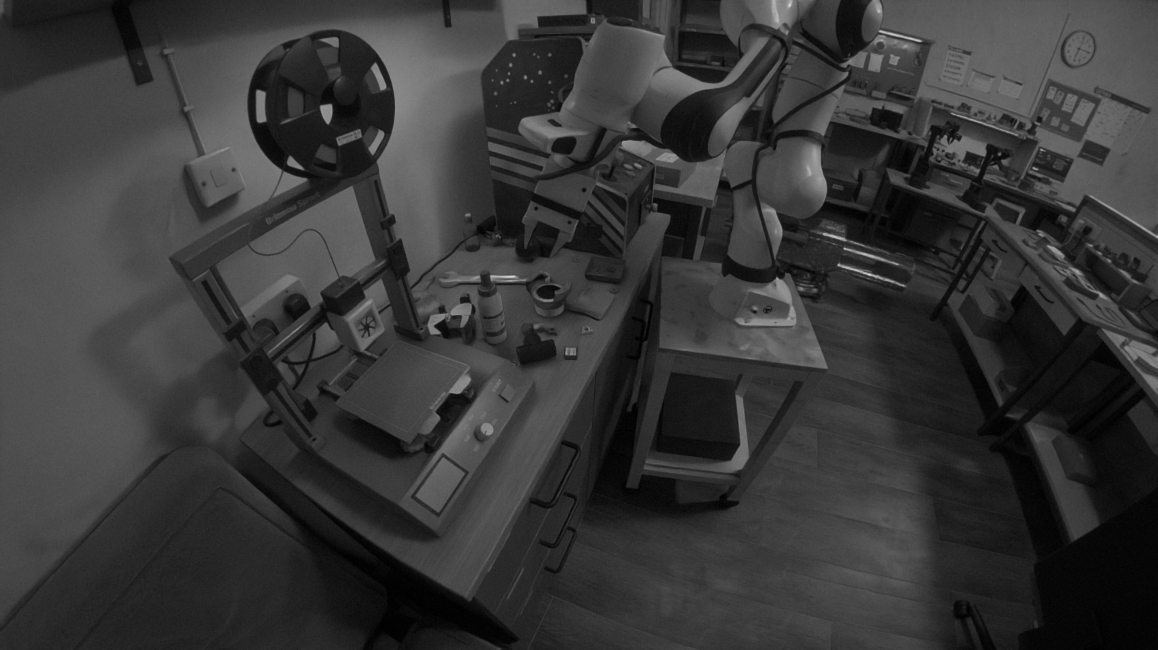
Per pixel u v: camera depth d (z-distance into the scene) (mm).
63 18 204
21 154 216
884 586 938
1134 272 801
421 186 873
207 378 507
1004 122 2000
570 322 776
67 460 312
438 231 982
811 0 410
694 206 1167
